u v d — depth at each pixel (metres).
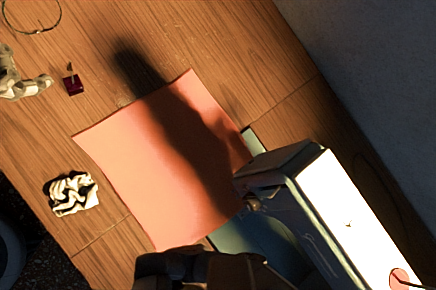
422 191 0.747
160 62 0.639
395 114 0.686
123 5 0.632
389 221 0.752
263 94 0.698
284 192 0.425
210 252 0.195
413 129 0.674
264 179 0.449
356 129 0.759
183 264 0.192
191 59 0.659
